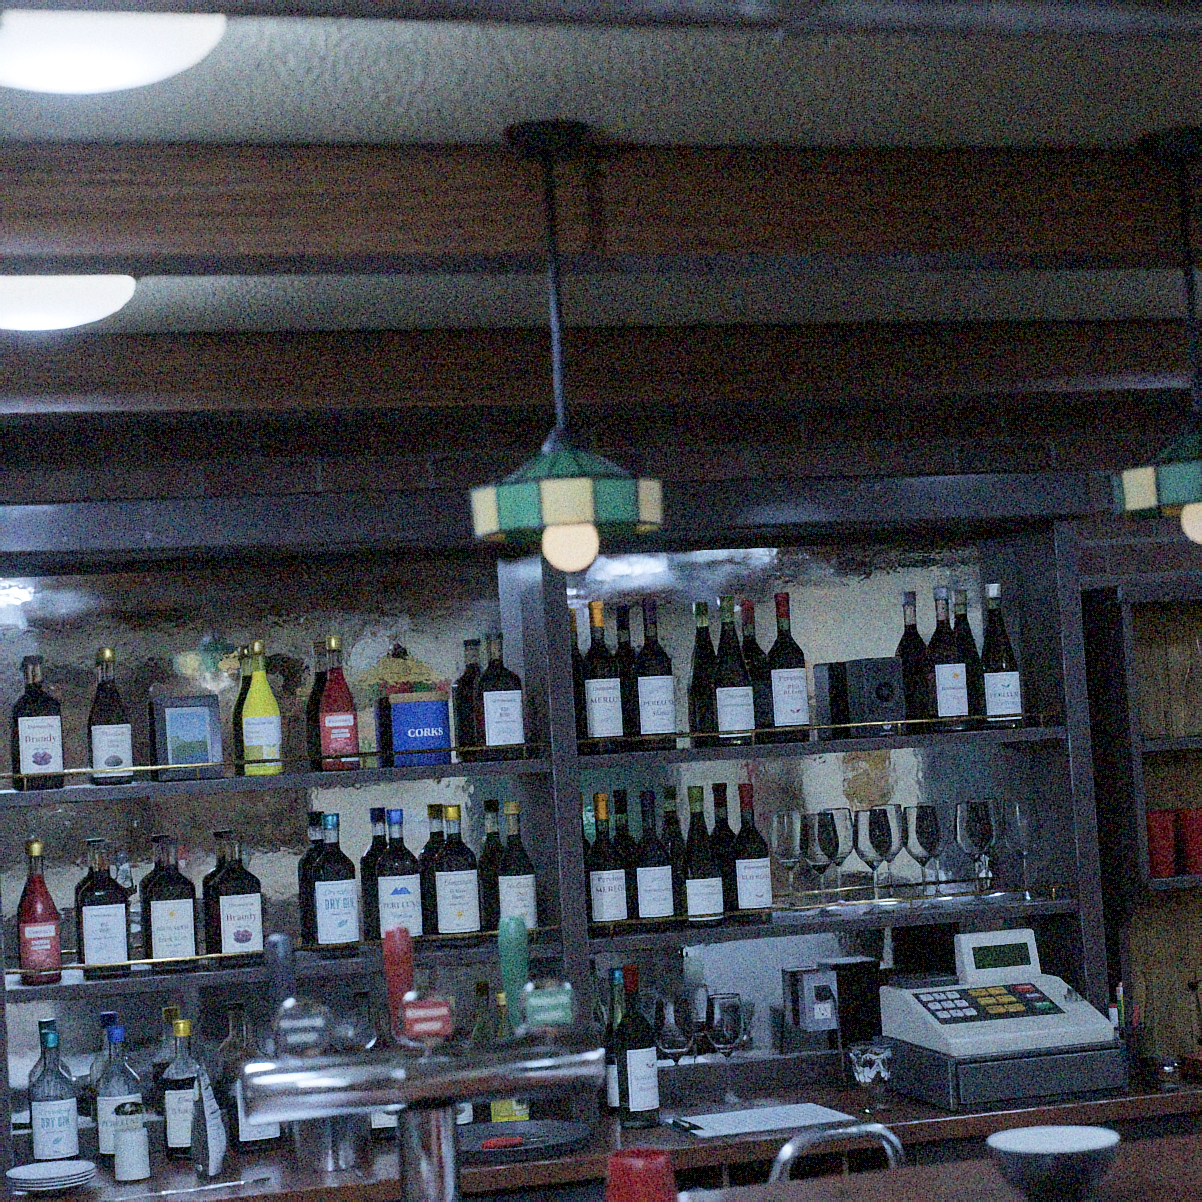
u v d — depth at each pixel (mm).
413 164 2706
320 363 3877
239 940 4364
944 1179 2850
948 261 2931
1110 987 4904
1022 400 4301
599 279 3590
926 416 4960
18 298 3133
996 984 4604
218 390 3831
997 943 4685
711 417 4837
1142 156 2950
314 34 2275
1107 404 5076
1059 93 2661
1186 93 2695
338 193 2681
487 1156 4095
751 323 4067
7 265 2624
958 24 1739
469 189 2721
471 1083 2836
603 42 2358
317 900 4428
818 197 2833
